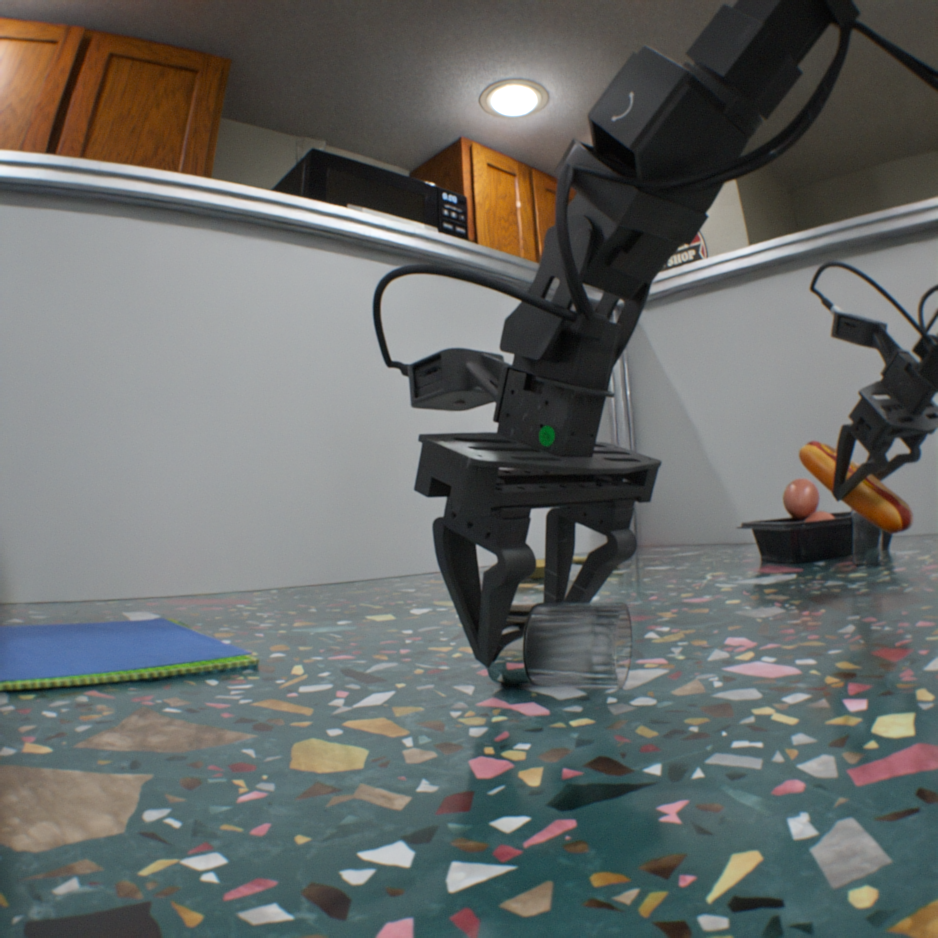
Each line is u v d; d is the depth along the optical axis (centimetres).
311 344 91.5
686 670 33.1
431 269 30.3
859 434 48.3
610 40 142.5
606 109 24.1
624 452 36.5
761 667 31.4
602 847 15.1
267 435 85.6
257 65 142.7
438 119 182.0
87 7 100.8
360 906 12.5
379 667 38.8
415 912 12.3
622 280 29.8
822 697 24.6
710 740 22.2
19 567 60.5
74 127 106.4
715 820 15.6
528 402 31.7
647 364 134.6
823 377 104.0
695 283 123.3
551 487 30.3
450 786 20.2
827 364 103.3
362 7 125.8
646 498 35.8
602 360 30.5
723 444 120.5
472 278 29.4
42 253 64.4
